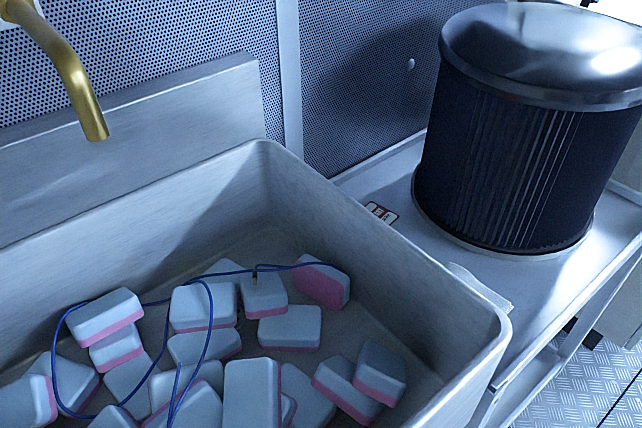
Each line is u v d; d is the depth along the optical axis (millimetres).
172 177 649
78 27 519
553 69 634
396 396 545
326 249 722
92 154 566
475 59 671
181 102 607
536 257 814
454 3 931
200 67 629
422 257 541
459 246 850
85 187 583
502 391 643
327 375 571
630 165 1042
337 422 587
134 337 608
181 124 624
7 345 618
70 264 614
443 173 822
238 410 517
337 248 692
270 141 711
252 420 508
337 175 970
